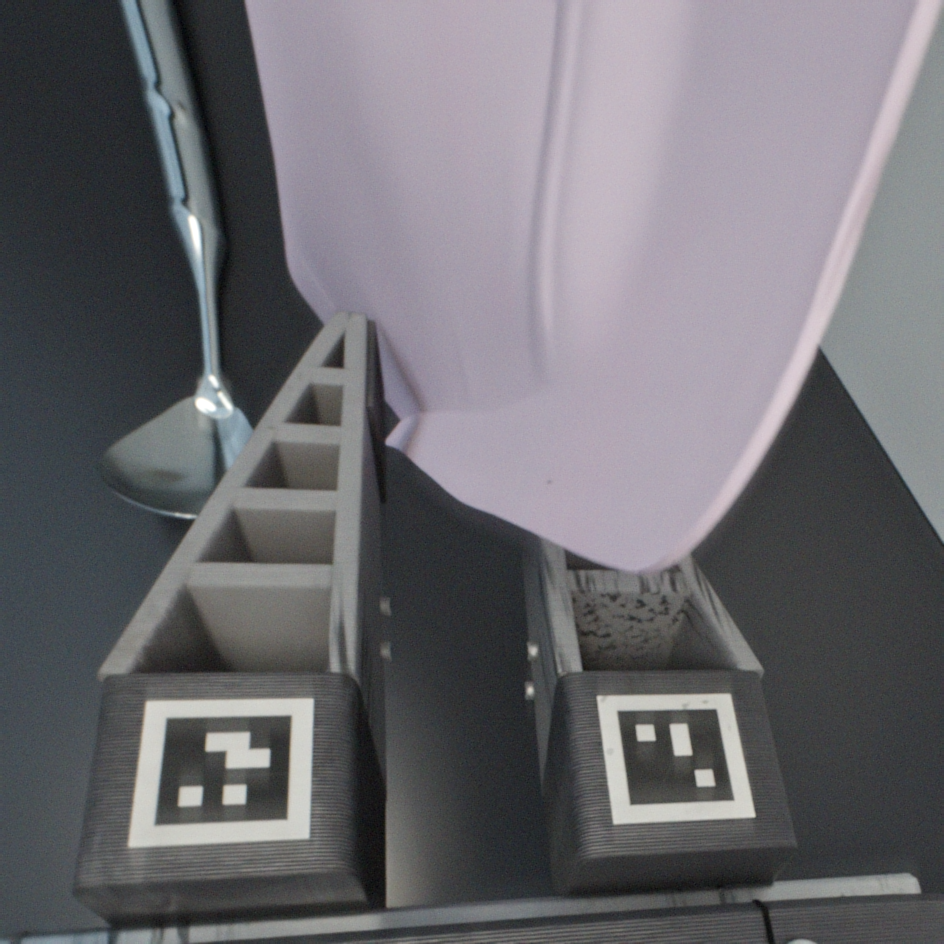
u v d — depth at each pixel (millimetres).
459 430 74
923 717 488
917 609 486
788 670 464
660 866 84
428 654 409
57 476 366
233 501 93
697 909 77
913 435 455
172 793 74
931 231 376
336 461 103
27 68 371
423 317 81
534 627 109
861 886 94
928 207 372
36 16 373
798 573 465
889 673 481
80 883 70
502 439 53
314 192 112
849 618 474
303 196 121
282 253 390
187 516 330
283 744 78
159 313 377
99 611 370
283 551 100
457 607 413
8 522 362
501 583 419
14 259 366
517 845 422
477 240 54
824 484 469
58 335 368
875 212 392
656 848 81
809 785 468
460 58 53
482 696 417
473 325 60
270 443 99
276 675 81
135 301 375
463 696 414
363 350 112
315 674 82
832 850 472
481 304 56
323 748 79
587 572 96
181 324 379
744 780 85
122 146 377
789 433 463
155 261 377
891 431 465
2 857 361
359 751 82
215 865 72
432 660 410
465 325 63
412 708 407
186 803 74
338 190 99
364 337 113
